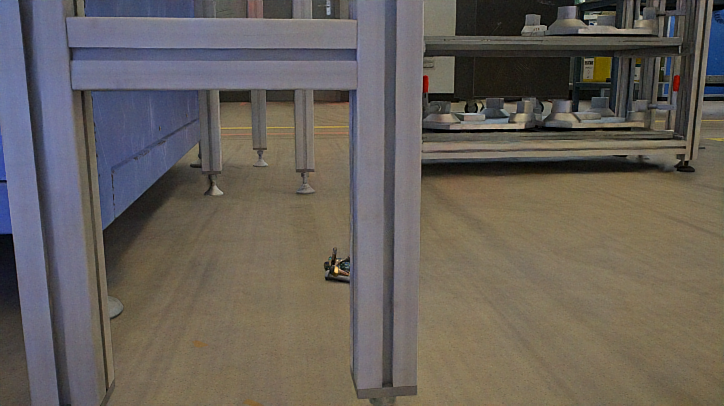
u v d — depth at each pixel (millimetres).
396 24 423
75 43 398
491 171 1960
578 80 4977
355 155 444
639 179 1807
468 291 871
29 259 420
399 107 433
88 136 437
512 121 1926
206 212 1376
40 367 435
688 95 1911
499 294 859
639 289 879
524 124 1916
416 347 470
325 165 2094
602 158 2264
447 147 1829
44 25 394
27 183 410
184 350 685
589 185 1709
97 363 443
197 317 778
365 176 439
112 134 845
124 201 851
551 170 1979
